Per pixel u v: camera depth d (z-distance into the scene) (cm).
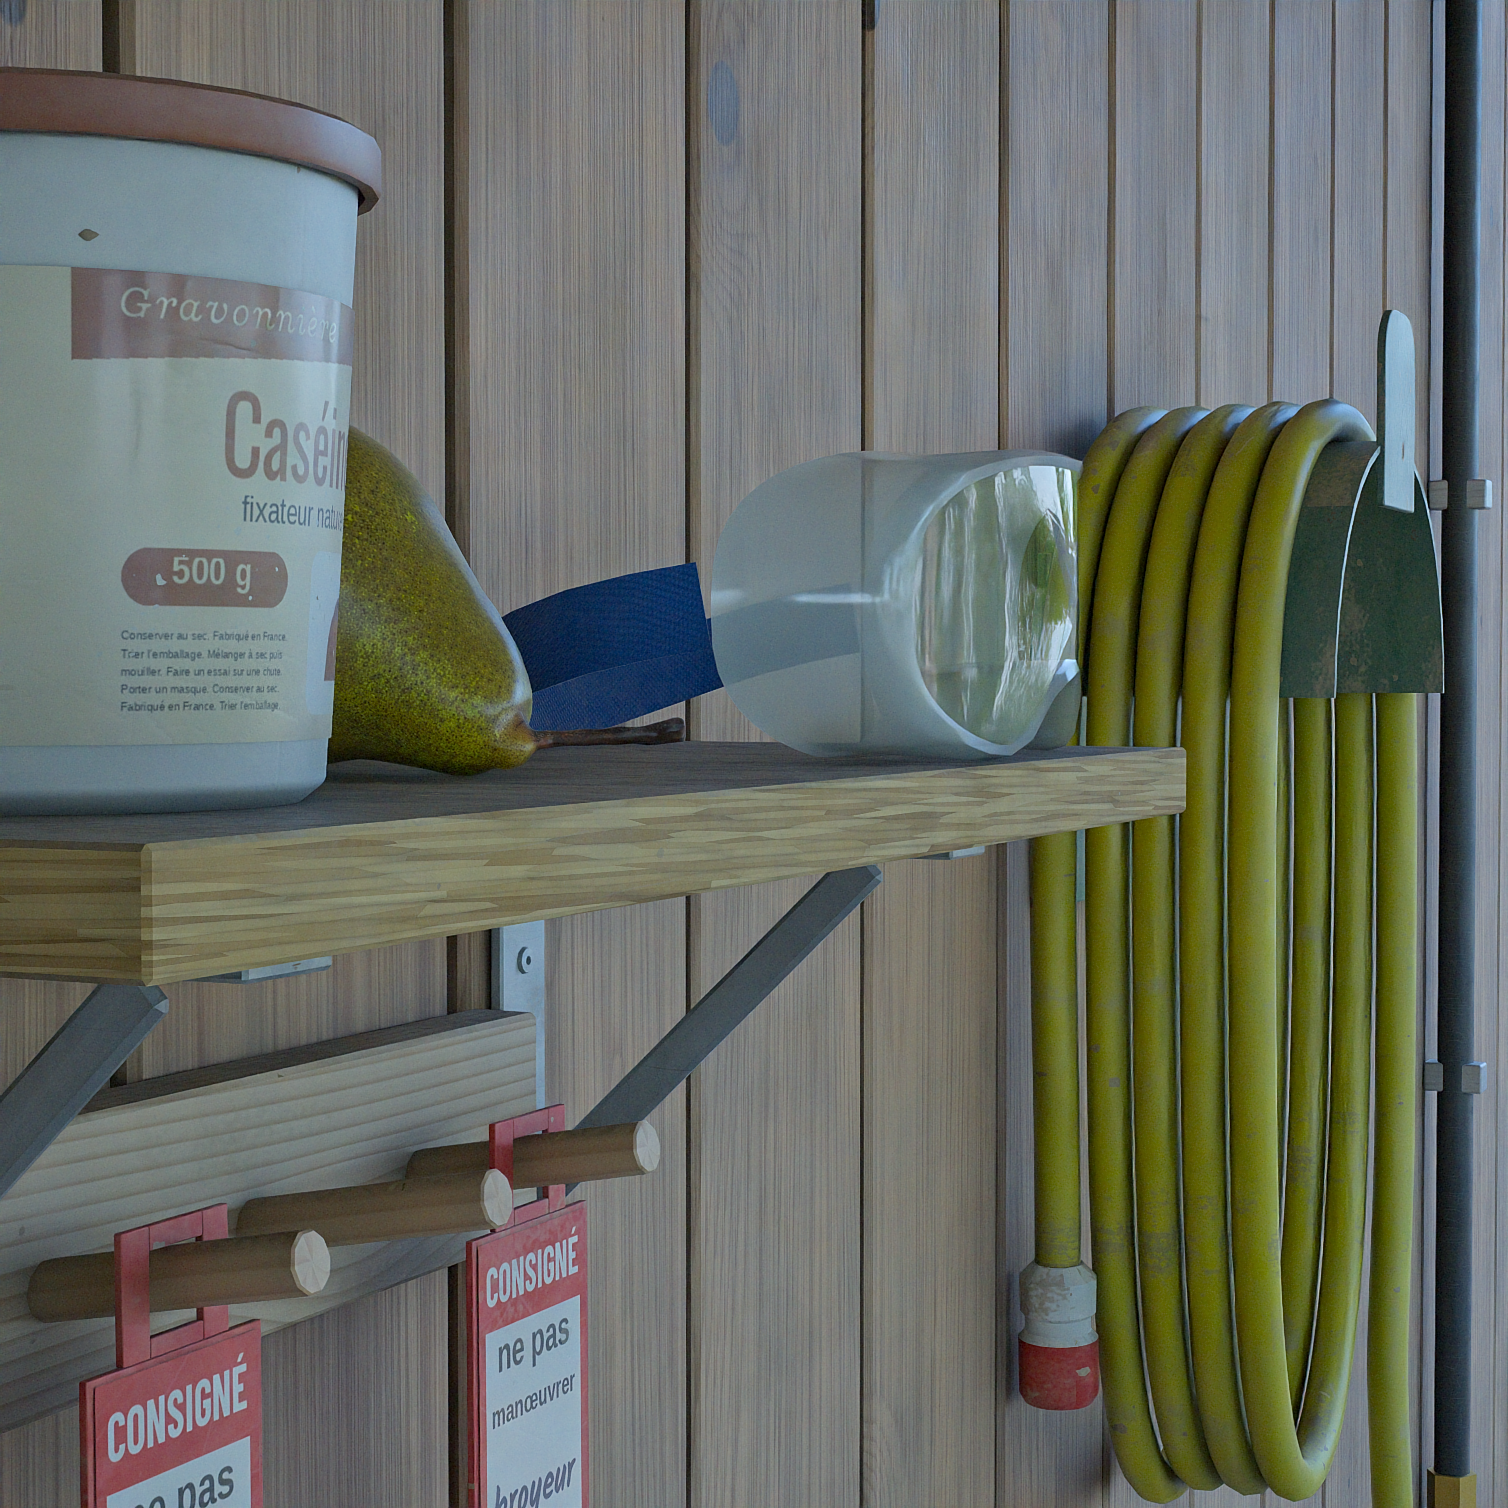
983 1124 110.9
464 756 54.4
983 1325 111.2
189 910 35.2
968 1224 109.5
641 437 83.1
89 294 40.2
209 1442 55.0
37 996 58.5
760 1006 91.5
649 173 83.3
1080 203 120.3
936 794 58.8
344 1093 65.1
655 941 84.4
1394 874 130.7
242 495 41.9
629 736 54.8
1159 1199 111.3
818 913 71.9
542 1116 67.3
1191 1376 114.2
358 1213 59.9
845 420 97.3
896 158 101.2
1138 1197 111.9
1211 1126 109.9
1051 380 117.1
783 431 92.5
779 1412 93.3
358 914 38.7
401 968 71.4
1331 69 162.7
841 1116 97.8
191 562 41.3
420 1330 72.5
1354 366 168.2
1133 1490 130.0
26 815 41.1
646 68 83.1
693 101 86.4
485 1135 71.0
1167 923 110.3
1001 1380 113.5
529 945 76.2
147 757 41.3
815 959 95.5
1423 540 126.1
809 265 94.3
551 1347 67.7
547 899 43.6
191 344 41.0
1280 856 133.1
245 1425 56.1
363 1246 65.9
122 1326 52.6
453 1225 59.0
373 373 69.8
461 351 73.9
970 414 108.5
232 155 41.3
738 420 89.3
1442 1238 189.1
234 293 41.5
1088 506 114.0
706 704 87.5
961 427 107.6
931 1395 106.1
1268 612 108.7
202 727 41.7
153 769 41.3
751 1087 90.9
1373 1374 129.6
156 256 40.7
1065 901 111.4
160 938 34.6
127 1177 57.8
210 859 35.6
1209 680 109.2
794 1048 94.0
